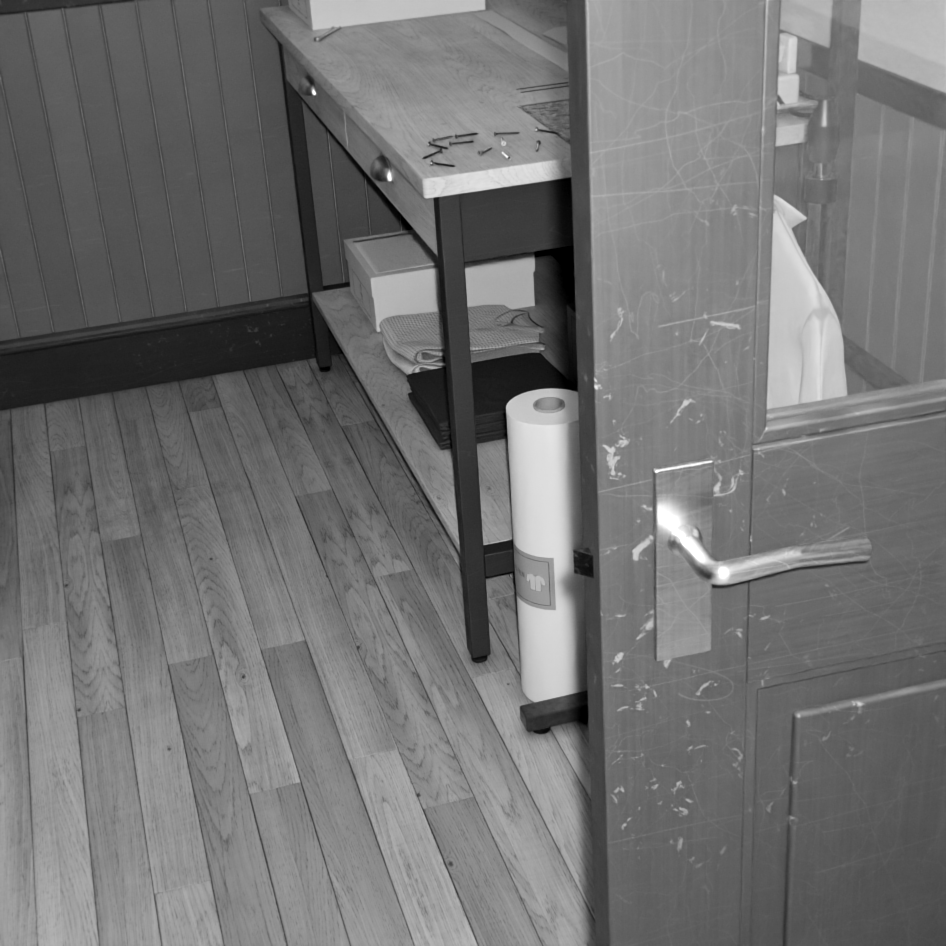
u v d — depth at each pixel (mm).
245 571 3033
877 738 1222
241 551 3104
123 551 3133
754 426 1058
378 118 2571
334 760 2480
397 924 2144
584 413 1043
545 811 2337
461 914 2154
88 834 2358
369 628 2821
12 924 2194
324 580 2983
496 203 2338
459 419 2471
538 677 2547
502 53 2956
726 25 920
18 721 2630
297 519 3209
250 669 2726
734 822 1214
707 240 981
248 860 2281
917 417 1090
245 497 3312
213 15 3548
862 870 1285
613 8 898
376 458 3441
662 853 1209
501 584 2930
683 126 942
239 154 3705
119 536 3191
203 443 3565
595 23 899
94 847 2329
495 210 2342
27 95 3509
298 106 3579
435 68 2877
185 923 2172
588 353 1008
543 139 2394
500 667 2684
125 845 2328
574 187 976
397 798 2386
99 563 3096
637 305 989
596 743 1167
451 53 2983
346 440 3534
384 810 2362
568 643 2503
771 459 1069
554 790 2380
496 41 3056
